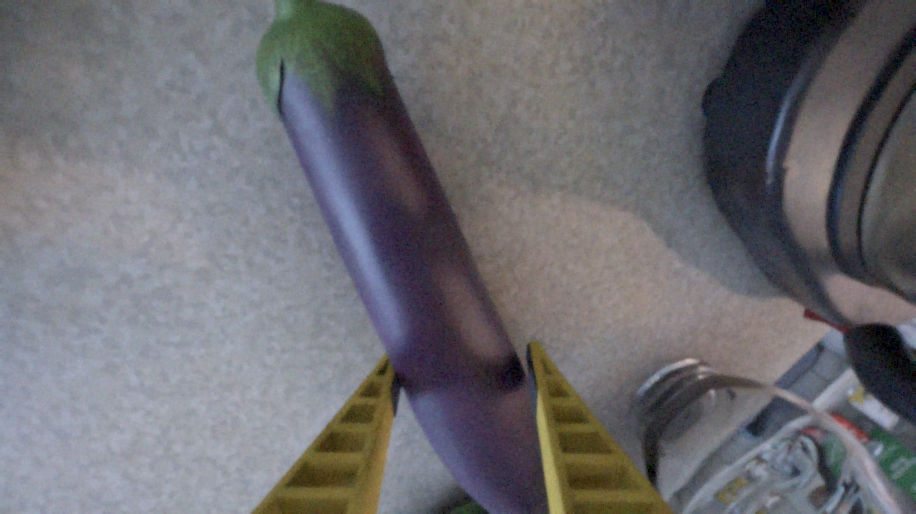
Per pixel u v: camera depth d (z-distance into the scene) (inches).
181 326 6.80
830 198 7.16
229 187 6.20
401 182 5.13
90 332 6.47
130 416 7.17
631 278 8.96
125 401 7.04
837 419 48.22
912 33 6.27
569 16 6.54
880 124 6.64
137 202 5.96
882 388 5.88
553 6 6.42
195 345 6.99
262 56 4.53
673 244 8.90
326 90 4.46
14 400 6.56
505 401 6.98
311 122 4.67
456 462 7.34
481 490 7.51
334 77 4.44
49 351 6.42
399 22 5.95
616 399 10.36
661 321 9.71
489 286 8.08
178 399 7.28
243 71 5.69
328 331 7.54
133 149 5.70
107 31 5.16
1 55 4.99
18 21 4.91
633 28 6.88
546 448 5.77
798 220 7.16
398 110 5.02
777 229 7.27
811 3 6.27
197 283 6.61
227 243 6.50
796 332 11.25
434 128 6.65
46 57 5.10
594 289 8.81
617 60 7.01
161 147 5.78
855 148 6.72
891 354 5.98
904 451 47.79
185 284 6.57
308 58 4.35
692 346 10.34
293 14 4.46
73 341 6.45
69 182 5.65
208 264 6.54
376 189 5.04
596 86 7.09
